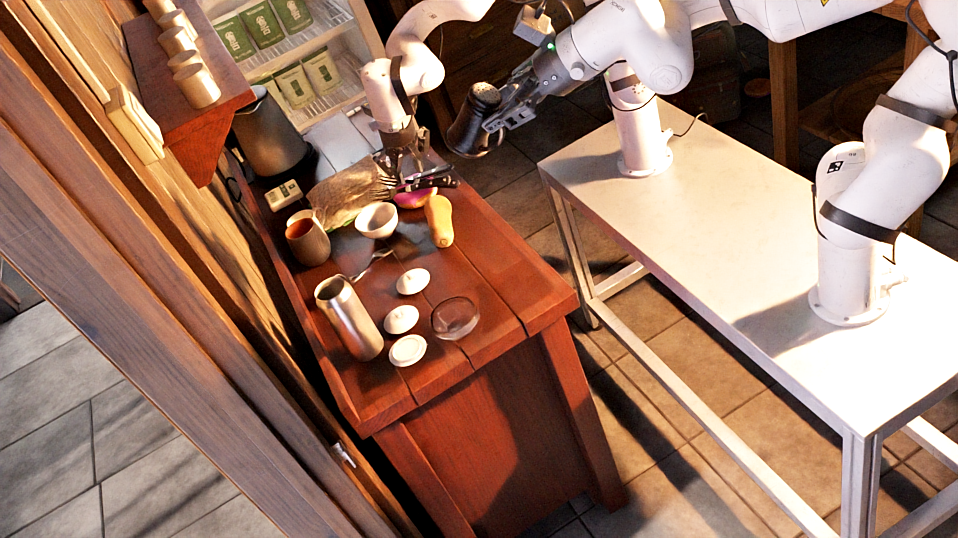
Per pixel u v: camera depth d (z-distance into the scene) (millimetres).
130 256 808
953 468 1534
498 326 1314
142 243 807
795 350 1244
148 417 2580
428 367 1294
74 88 748
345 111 2099
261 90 1826
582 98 3206
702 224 1525
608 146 1818
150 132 993
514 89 1133
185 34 1396
